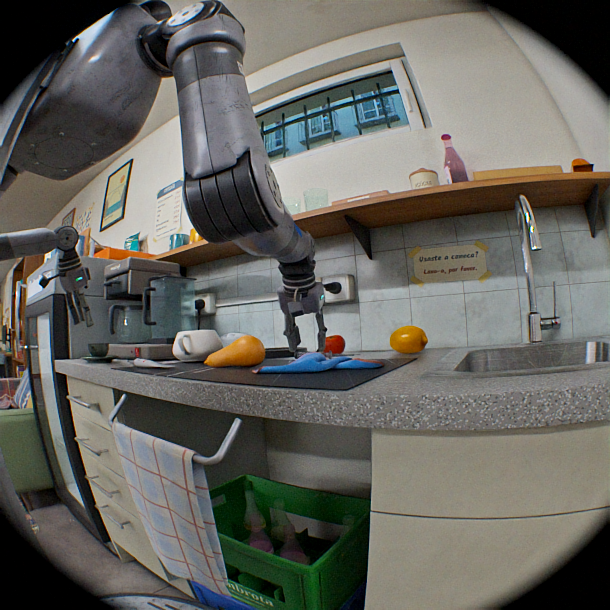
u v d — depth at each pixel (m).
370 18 0.885
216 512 0.737
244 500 0.832
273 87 1.244
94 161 0.411
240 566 0.501
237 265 1.223
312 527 1.038
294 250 0.506
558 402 0.239
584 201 0.619
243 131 0.292
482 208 0.766
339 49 1.039
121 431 0.480
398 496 0.351
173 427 0.823
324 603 0.437
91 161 0.408
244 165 0.285
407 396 0.318
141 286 0.958
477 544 0.289
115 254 1.126
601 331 0.621
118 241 1.741
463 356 0.614
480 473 0.305
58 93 0.240
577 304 0.664
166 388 0.507
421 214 0.836
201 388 0.463
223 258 1.273
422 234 0.890
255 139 0.302
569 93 0.502
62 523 0.967
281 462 1.113
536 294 0.727
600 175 0.471
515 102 0.721
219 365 0.651
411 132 0.907
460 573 0.290
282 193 1.144
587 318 0.646
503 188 0.623
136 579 0.727
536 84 0.668
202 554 0.379
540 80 0.656
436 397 0.303
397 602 0.326
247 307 1.191
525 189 0.612
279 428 1.120
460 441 0.322
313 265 0.644
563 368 0.311
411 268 0.906
